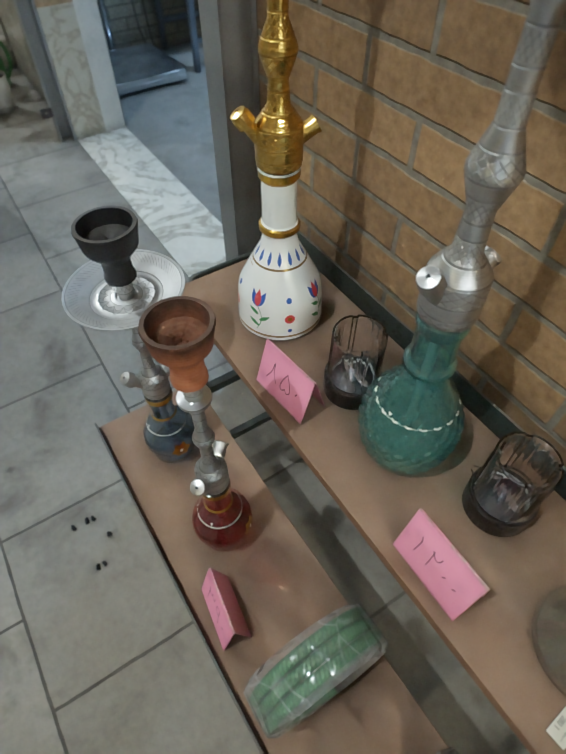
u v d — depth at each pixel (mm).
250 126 577
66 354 1539
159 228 1954
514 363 645
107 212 610
